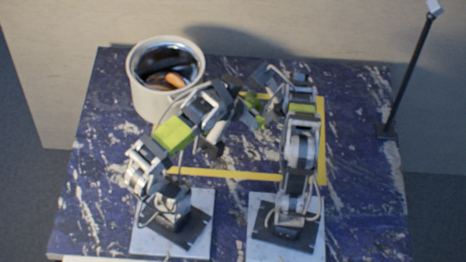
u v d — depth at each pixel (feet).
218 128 5.389
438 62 7.448
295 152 4.960
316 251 5.751
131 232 5.840
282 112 5.908
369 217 6.047
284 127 5.412
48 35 7.396
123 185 6.132
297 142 4.981
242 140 6.514
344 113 6.786
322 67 7.165
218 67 7.093
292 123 4.999
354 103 6.874
